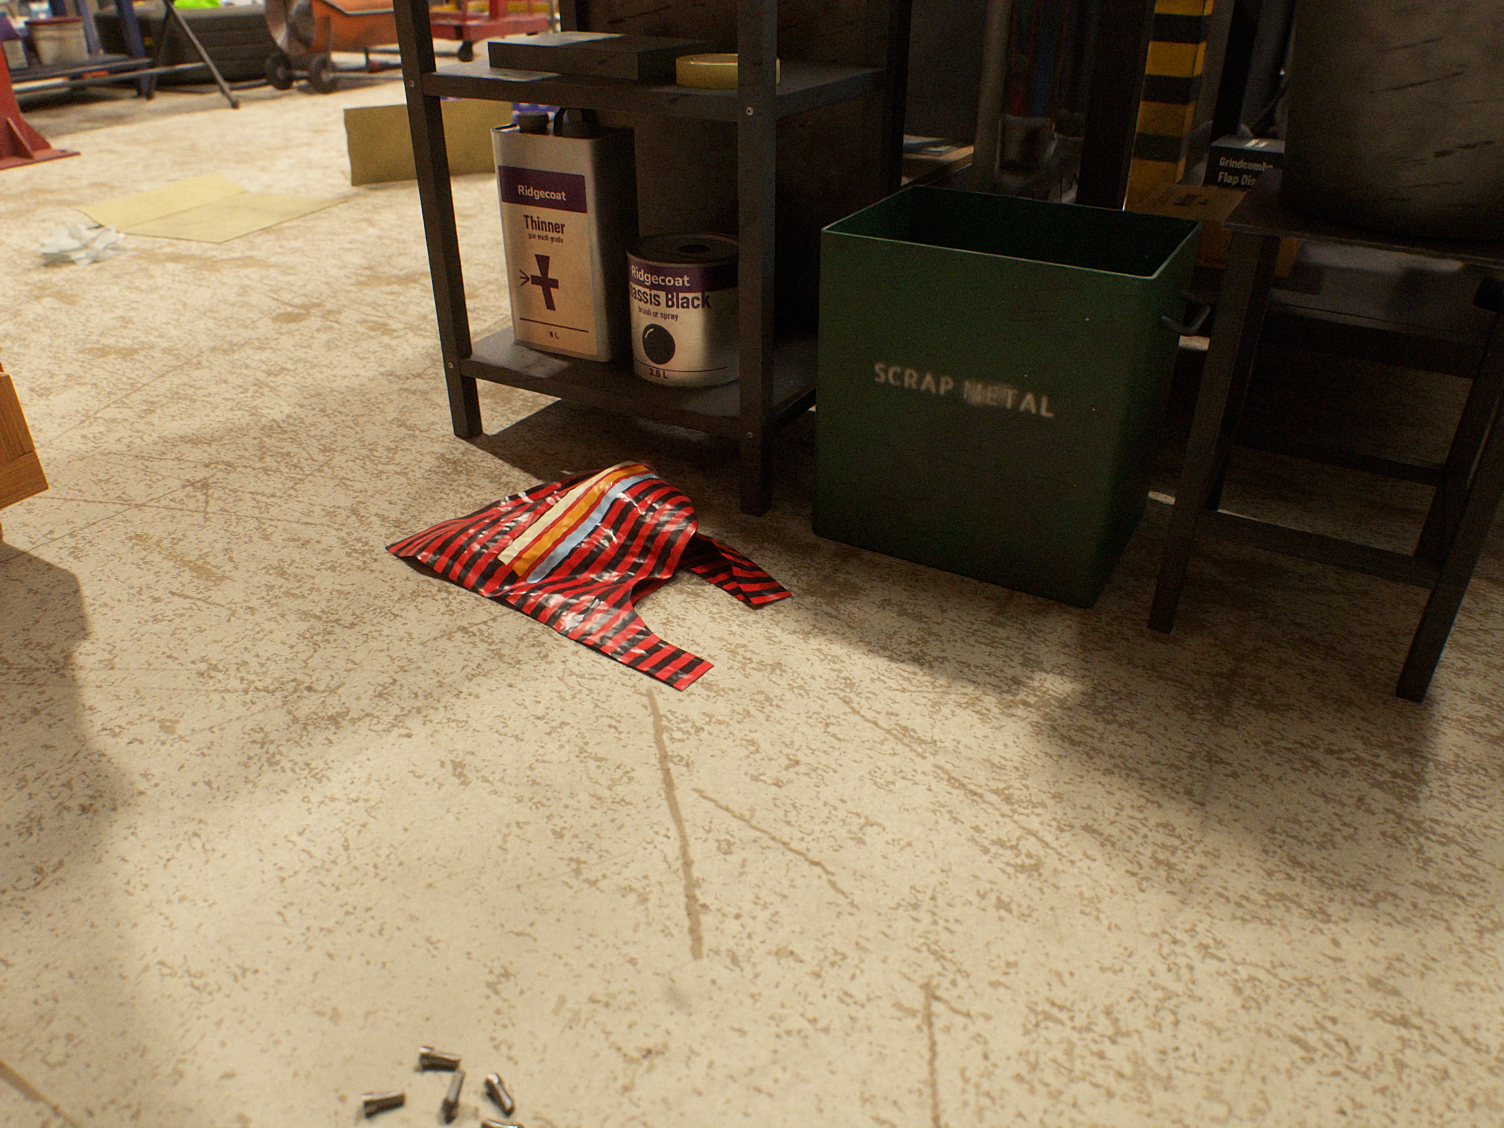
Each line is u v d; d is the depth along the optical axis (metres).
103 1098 0.681
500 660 1.093
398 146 2.950
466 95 1.281
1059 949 0.789
